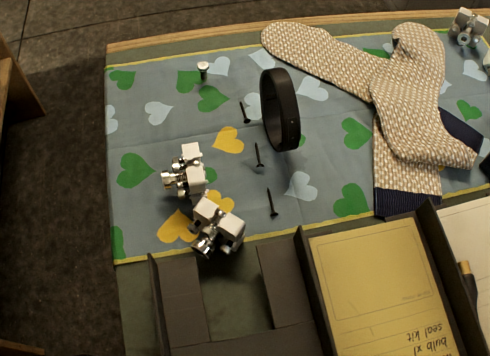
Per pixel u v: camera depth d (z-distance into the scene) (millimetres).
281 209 398
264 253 347
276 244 351
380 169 418
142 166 420
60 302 1252
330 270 338
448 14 562
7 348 961
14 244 1345
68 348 1179
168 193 406
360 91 469
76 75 1739
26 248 1339
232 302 355
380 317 318
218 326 344
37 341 1183
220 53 502
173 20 1918
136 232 384
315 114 456
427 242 352
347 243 350
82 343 1189
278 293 330
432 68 482
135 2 1994
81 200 1438
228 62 494
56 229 1379
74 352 1174
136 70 487
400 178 413
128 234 382
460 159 405
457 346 305
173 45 510
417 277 335
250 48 507
